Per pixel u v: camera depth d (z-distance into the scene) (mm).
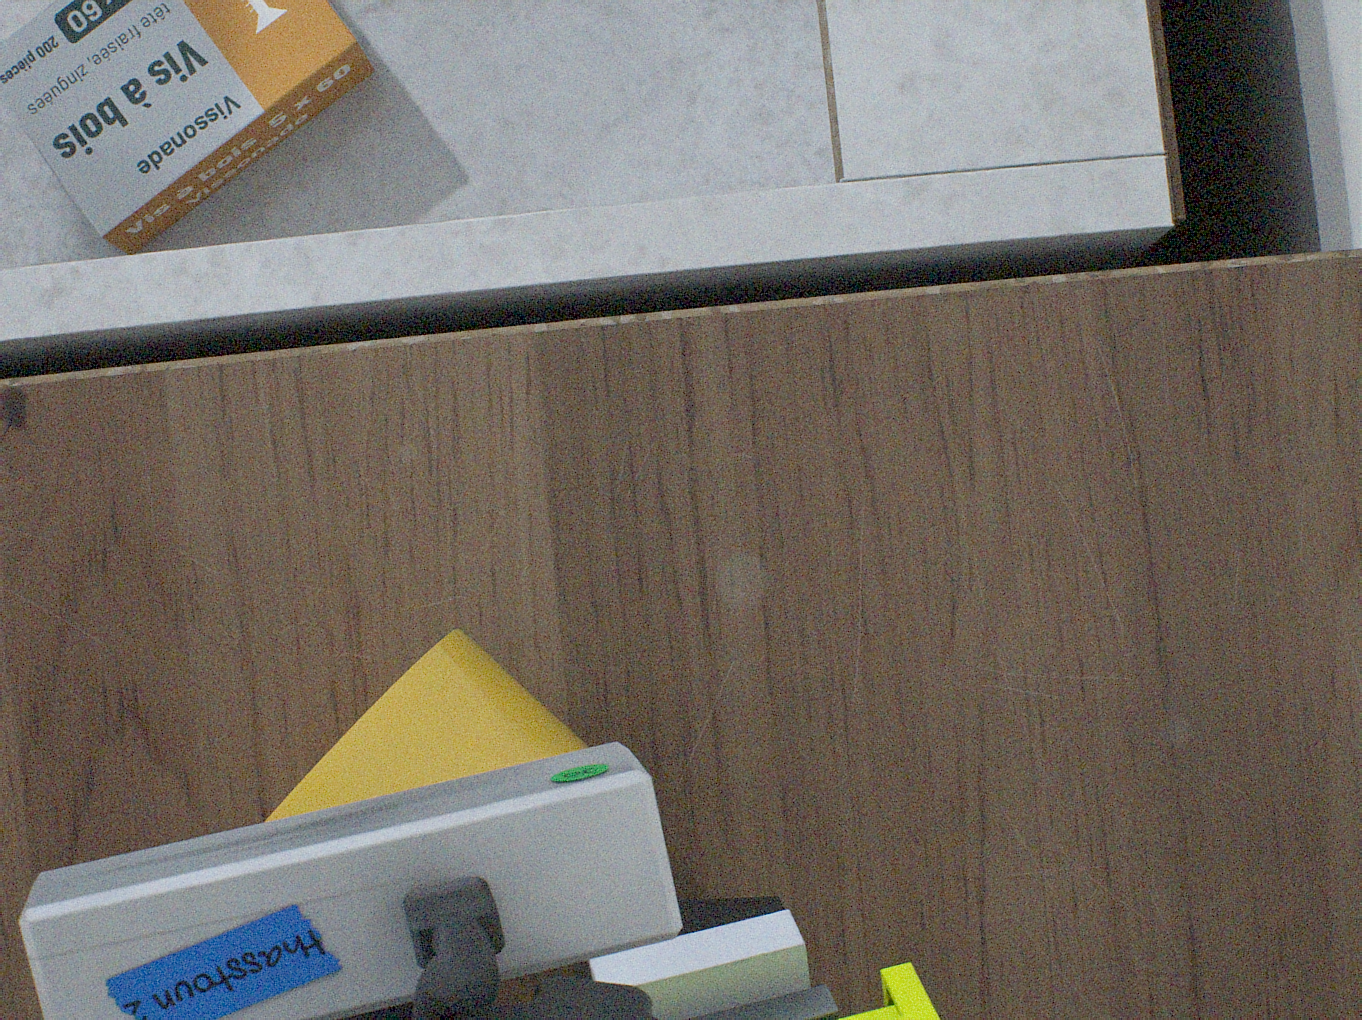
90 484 560
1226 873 556
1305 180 653
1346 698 558
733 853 556
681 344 561
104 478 560
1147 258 887
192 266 598
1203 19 754
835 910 556
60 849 557
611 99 961
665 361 561
